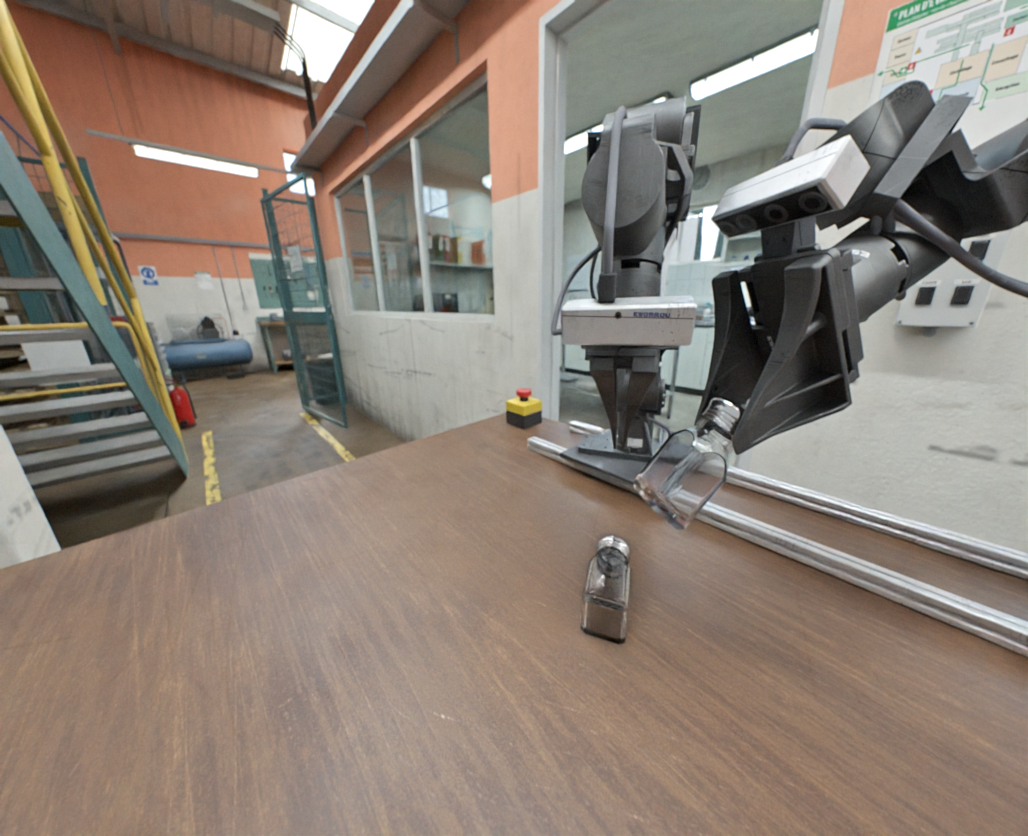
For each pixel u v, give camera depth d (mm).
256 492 568
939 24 702
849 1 784
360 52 2454
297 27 5335
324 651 306
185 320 6099
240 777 225
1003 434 748
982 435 770
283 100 6406
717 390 290
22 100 1222
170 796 217
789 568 392
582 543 437
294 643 314
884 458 893
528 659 297
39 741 246
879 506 919
